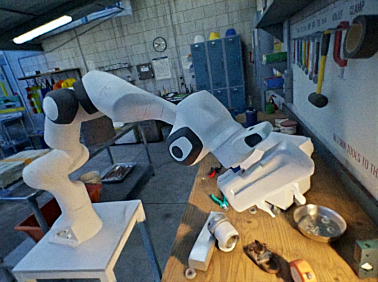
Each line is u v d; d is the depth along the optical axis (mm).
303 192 894
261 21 1539
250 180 450
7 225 2561
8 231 2446
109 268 769
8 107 5913
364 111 719
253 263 645
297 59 1376
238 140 413
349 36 641
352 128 809
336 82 908
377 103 646
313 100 940
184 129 456
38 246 898
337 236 646
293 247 674
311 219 741
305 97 1365
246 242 721
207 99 438
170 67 4497
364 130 729
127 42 4499
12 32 4078
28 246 1819
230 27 4009
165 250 1827
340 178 936
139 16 4271
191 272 651
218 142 428
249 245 708
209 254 671
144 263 1739
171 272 662
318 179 981
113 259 803
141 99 566
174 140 469
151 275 1627
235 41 3667
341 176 924
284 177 409
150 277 1613
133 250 1885
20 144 6134
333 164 998
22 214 2736
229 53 3752
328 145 1096
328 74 982
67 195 829
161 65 4516
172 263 692
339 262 605
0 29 4025
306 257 636
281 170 408
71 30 4657
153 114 610
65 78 5096
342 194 863
